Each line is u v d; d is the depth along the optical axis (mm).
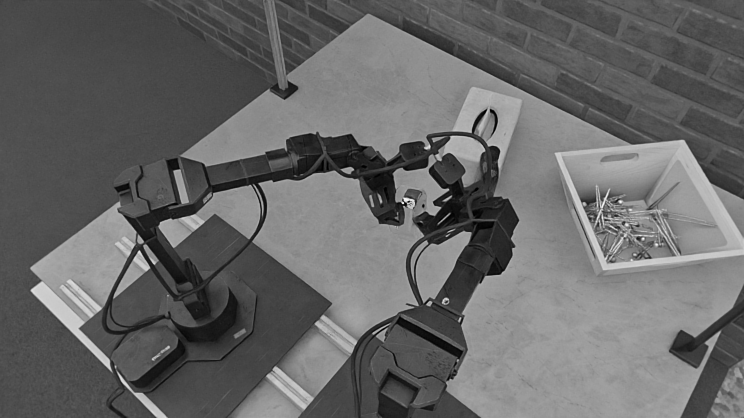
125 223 1376
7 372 1910
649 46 1363
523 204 1412
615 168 1341
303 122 1575
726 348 1868
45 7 3072
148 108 2634
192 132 2547
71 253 1327
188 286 1030
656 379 1157
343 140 933
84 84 2725
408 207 1077
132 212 807
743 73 1262
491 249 829
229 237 1310
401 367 682
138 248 889
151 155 2467
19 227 2247
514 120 1440
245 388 1107
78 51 2865
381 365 678
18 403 1851
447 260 1318
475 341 1202
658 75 1394
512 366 1171
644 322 1229
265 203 1041
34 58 2832
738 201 1419
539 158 1500
